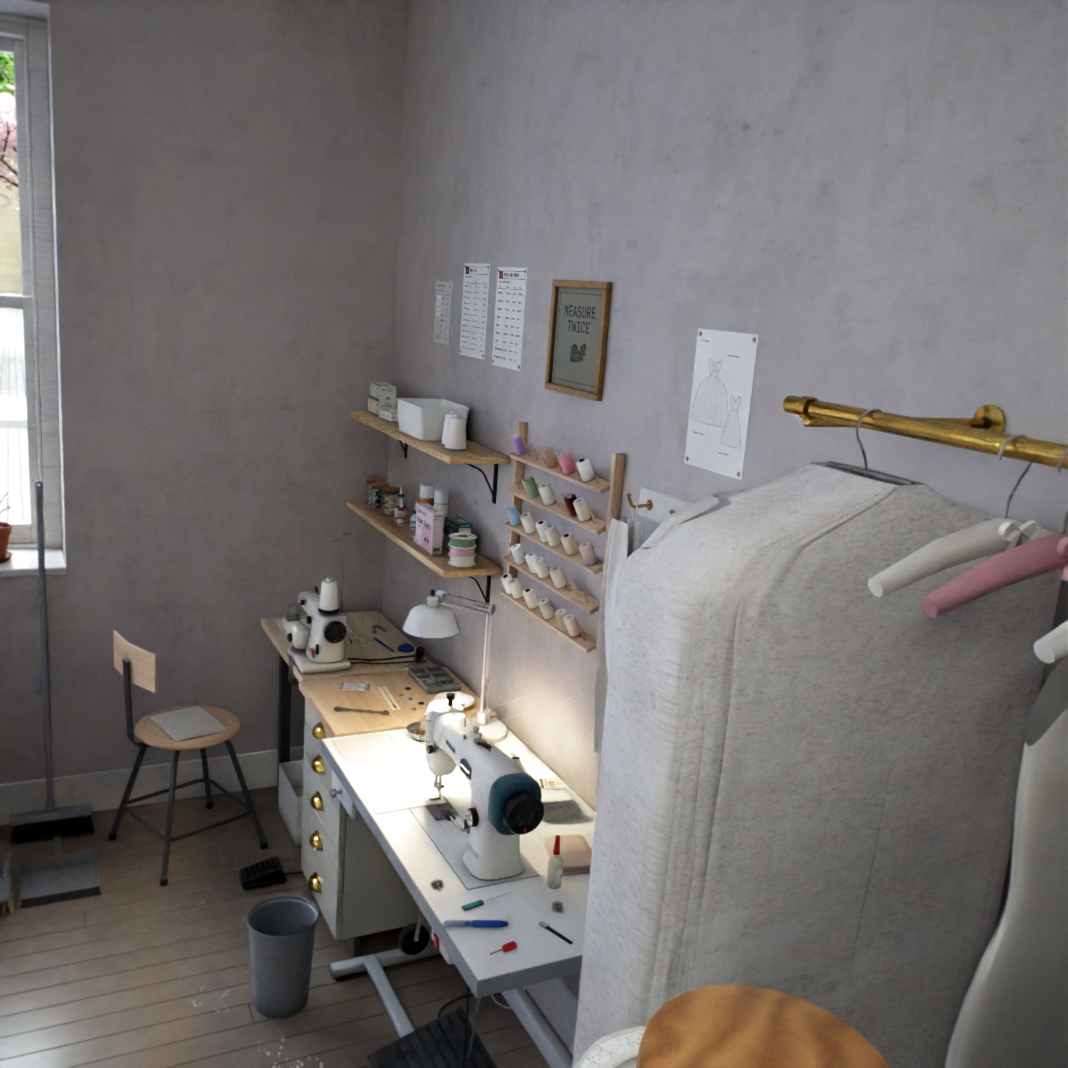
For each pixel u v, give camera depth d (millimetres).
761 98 2051
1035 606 1399
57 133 3431
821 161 1907
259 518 4024
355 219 3919
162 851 3760
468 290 3398
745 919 1285
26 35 3557
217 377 3833
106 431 3709
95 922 3327
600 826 1347
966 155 1618
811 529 1210
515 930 2172
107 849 3747
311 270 3892
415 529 3633
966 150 1618
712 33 2185
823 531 1214
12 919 3313
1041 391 1515
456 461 3076
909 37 1712
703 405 2259
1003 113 1556
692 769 1208
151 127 3547
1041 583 1394
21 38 3598
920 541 1282
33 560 3795
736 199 2133
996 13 1560
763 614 1189
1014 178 1543
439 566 3191
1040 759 930
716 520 1268
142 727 3667
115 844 3783
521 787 2259
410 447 3956
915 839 1391
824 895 1342
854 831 1333
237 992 3052
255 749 4237
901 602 1281
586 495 2741
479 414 3356
